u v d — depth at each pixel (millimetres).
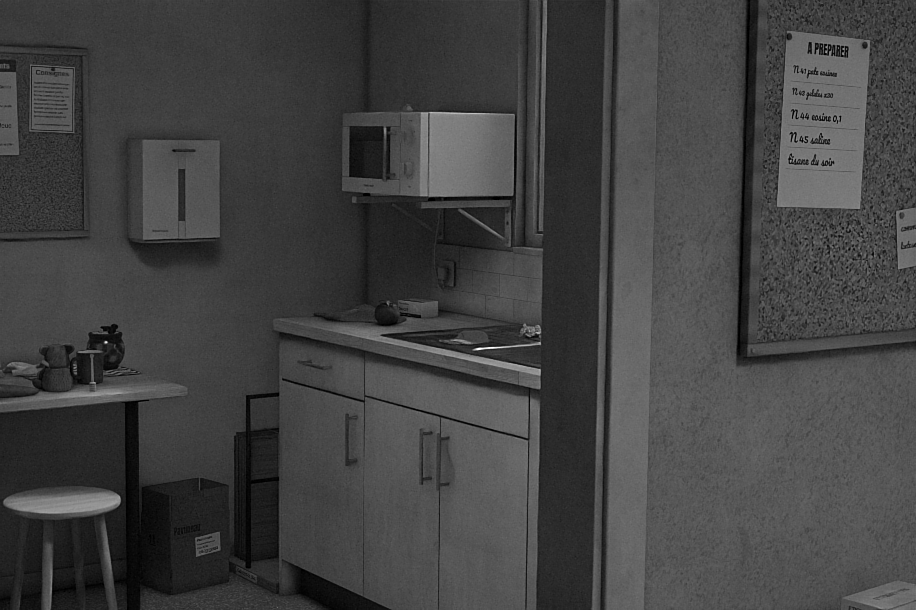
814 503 2054
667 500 1907
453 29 5347
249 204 5582
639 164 1819
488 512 4291
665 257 1870
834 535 2081
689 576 1940
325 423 4980
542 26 5039
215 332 5553
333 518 4969
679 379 1900
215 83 5467
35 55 5091
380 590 4762
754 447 1982
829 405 2053
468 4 5271
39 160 5131
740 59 1909
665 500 1906
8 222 5092
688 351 1905
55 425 5254
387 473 4698
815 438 2044
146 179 5222
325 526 5012
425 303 5241
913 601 1998
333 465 4952
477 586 4350
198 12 5407
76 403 4632
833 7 1971
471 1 5256
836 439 2066
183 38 5385
